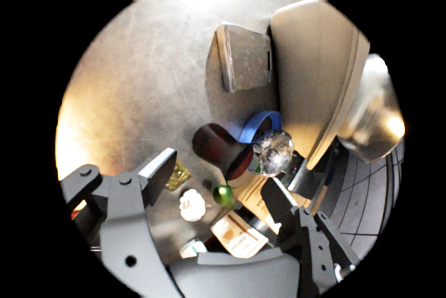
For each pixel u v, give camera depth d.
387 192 0.429
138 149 0.097
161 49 0.068
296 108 0.237
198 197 0.157
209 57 0.106
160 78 0.083
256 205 0.347
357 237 0.551
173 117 0.115
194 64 0.100
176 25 0.060
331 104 0.147
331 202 1.846
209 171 0.206
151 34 0.052
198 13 0.063
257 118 0.207
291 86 0.203
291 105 0.244
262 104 0.233
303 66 0.144
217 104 0.151
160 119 0.104
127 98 0.069
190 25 0.069
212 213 0.309
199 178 0.194
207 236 0.407
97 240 0.059
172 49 0.075
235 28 0.086
